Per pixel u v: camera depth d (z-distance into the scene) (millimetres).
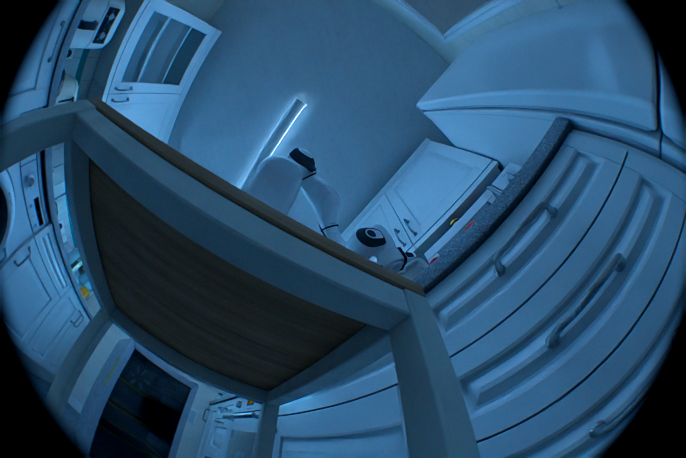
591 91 128
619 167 113
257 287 155
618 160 115
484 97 445
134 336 197
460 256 339
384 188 1587
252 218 120
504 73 380
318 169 1694
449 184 935
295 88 1407
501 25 556
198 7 835
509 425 102
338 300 123
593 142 167
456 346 248
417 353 105
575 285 141
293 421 384
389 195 1471
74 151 75
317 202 752
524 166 296
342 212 1864
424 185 1136
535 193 263
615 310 73
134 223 130
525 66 306
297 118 1511
